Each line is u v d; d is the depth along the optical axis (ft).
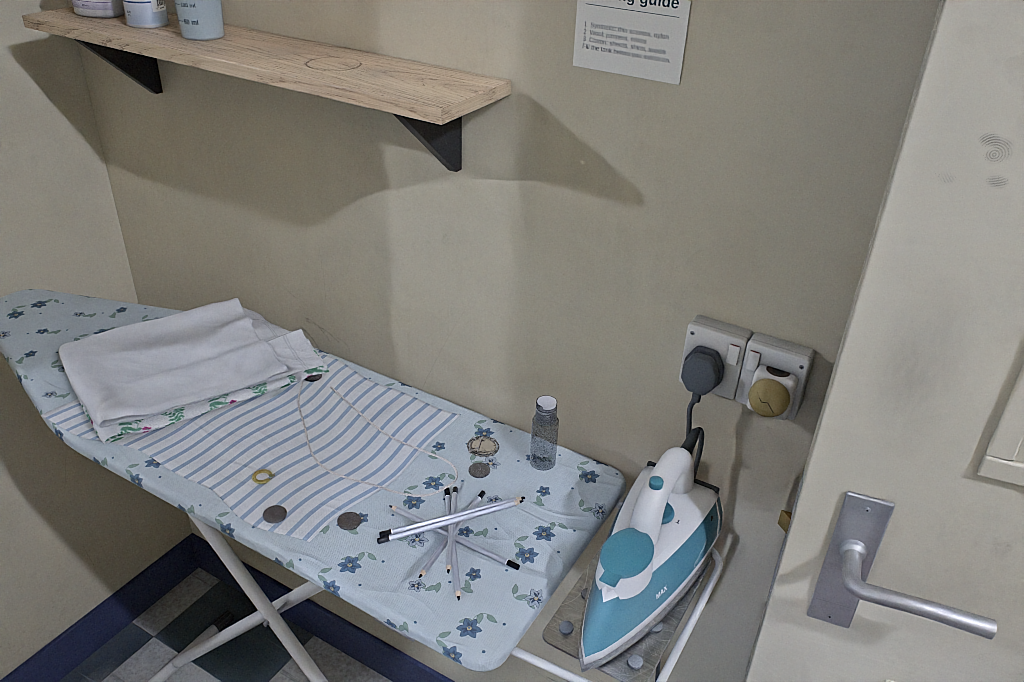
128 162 4.863
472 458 3.588
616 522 3.013
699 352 3.272
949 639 2.656
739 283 3.194
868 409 2.371
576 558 3.175
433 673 5.605
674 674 4.396
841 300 3.016
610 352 3.662
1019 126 1.891
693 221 3.177
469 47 3.343
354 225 4.132
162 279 5.225
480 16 3.256
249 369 3.986
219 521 3.232
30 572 5.401
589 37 3.057
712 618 4.068
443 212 3.798
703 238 3.188
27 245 4.719
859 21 2.586
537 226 3.563
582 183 3.354
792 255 3.035
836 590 2.708
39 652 5.630
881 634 2.748
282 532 3.176
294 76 3.235
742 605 3.928
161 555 6.392
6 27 4.271
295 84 3.248
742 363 3.238
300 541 3.146
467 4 3.262
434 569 3.055
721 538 3.810
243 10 3.877
